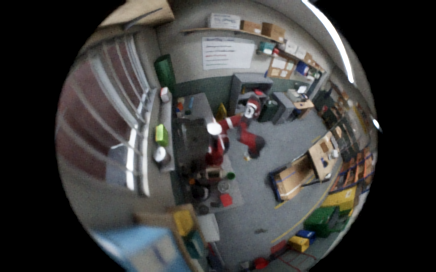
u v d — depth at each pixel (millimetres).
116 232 66
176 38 833
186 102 1638
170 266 69
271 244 1022
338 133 1334
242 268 689
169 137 736
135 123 545
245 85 1914
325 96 2433
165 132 698
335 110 2013
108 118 1319
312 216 1074
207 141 1457
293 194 1288
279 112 2254
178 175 1006
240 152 2167
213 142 716
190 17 600
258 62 1462
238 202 902
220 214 1509
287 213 1394
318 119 2927
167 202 535
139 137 547
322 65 1368
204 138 1481
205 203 895
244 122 656
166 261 77
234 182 1017
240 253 990
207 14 604
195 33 848
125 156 1978
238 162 2051
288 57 1329
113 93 306
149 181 434
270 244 1027
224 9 547
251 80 1487
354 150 1081
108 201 128
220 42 1049
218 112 2275
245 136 616
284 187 1387
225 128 931
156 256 71
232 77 1680
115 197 167
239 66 1492
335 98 1927
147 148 521
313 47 917
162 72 851
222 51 1192
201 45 1036
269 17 601
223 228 1352
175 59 1113
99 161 1469
